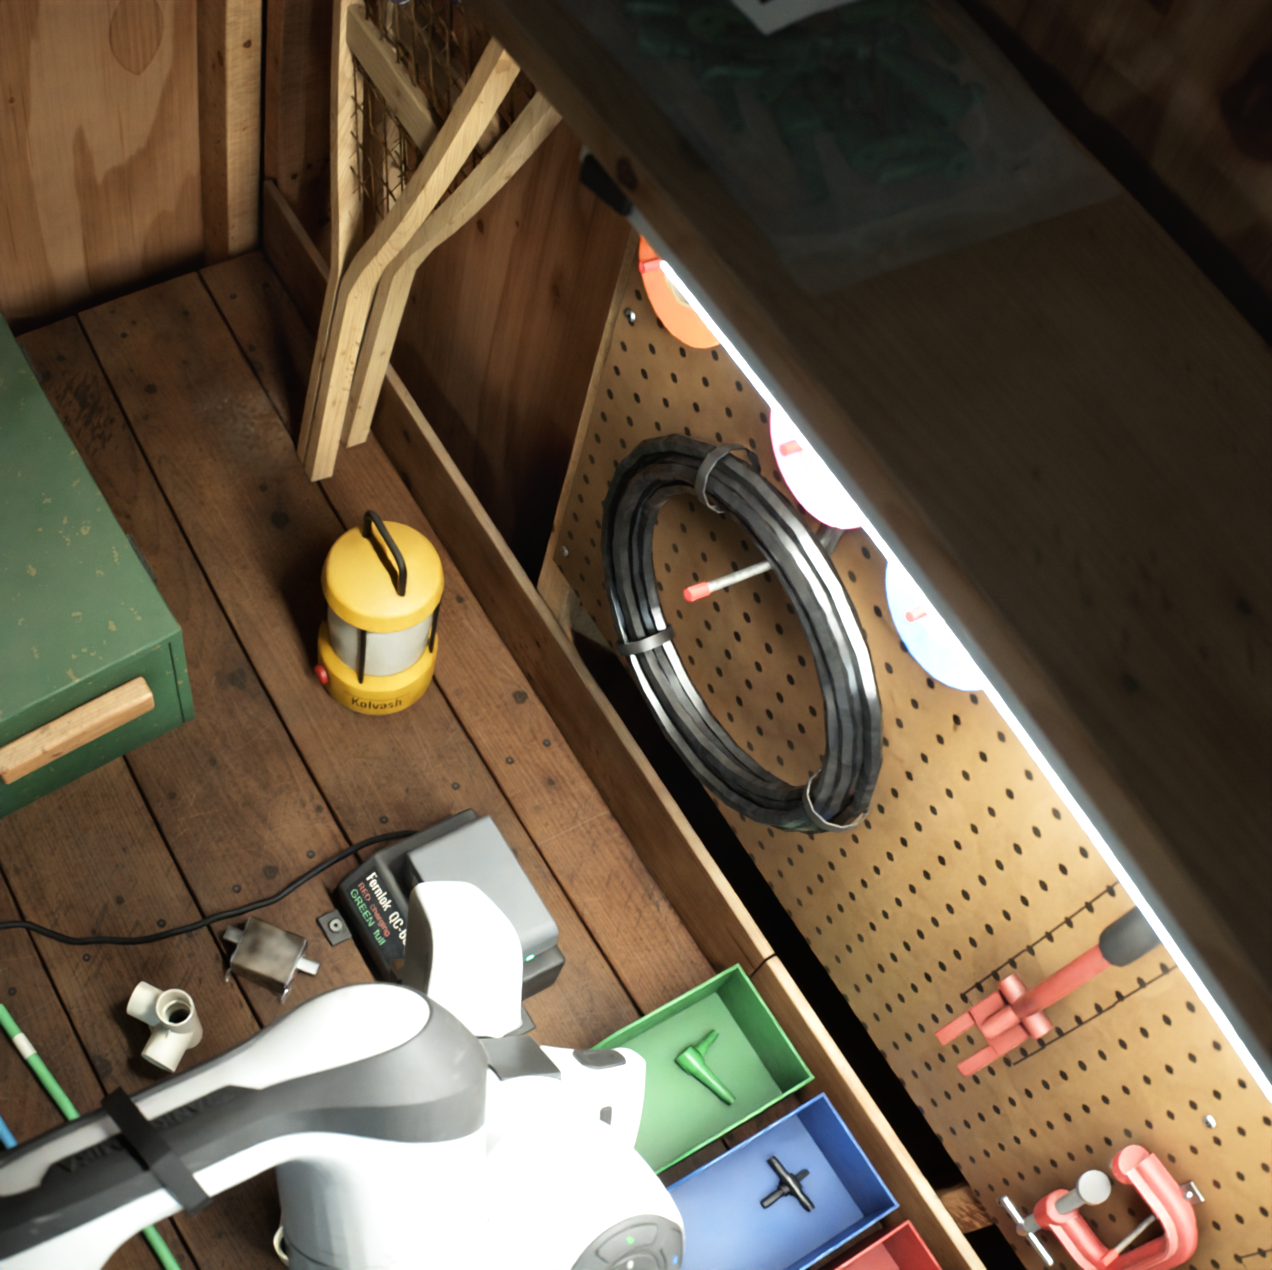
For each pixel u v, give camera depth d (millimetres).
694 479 833
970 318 493
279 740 1264
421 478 1383
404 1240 593
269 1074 582
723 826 1356
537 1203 626
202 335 1471
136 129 1450
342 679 1248
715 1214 1116
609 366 983
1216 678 434
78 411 1398
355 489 1409
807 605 784
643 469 887
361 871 1157
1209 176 614
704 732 981
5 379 1207
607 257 1125
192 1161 542
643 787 1210
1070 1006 801
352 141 1163
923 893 898
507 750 1299
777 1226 1119
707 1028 1197
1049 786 745
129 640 1107
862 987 1020
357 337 1263
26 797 1175
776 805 911
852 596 840
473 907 807
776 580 907
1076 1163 855
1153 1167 760
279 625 1320
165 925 1161
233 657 1296
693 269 499
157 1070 1099
